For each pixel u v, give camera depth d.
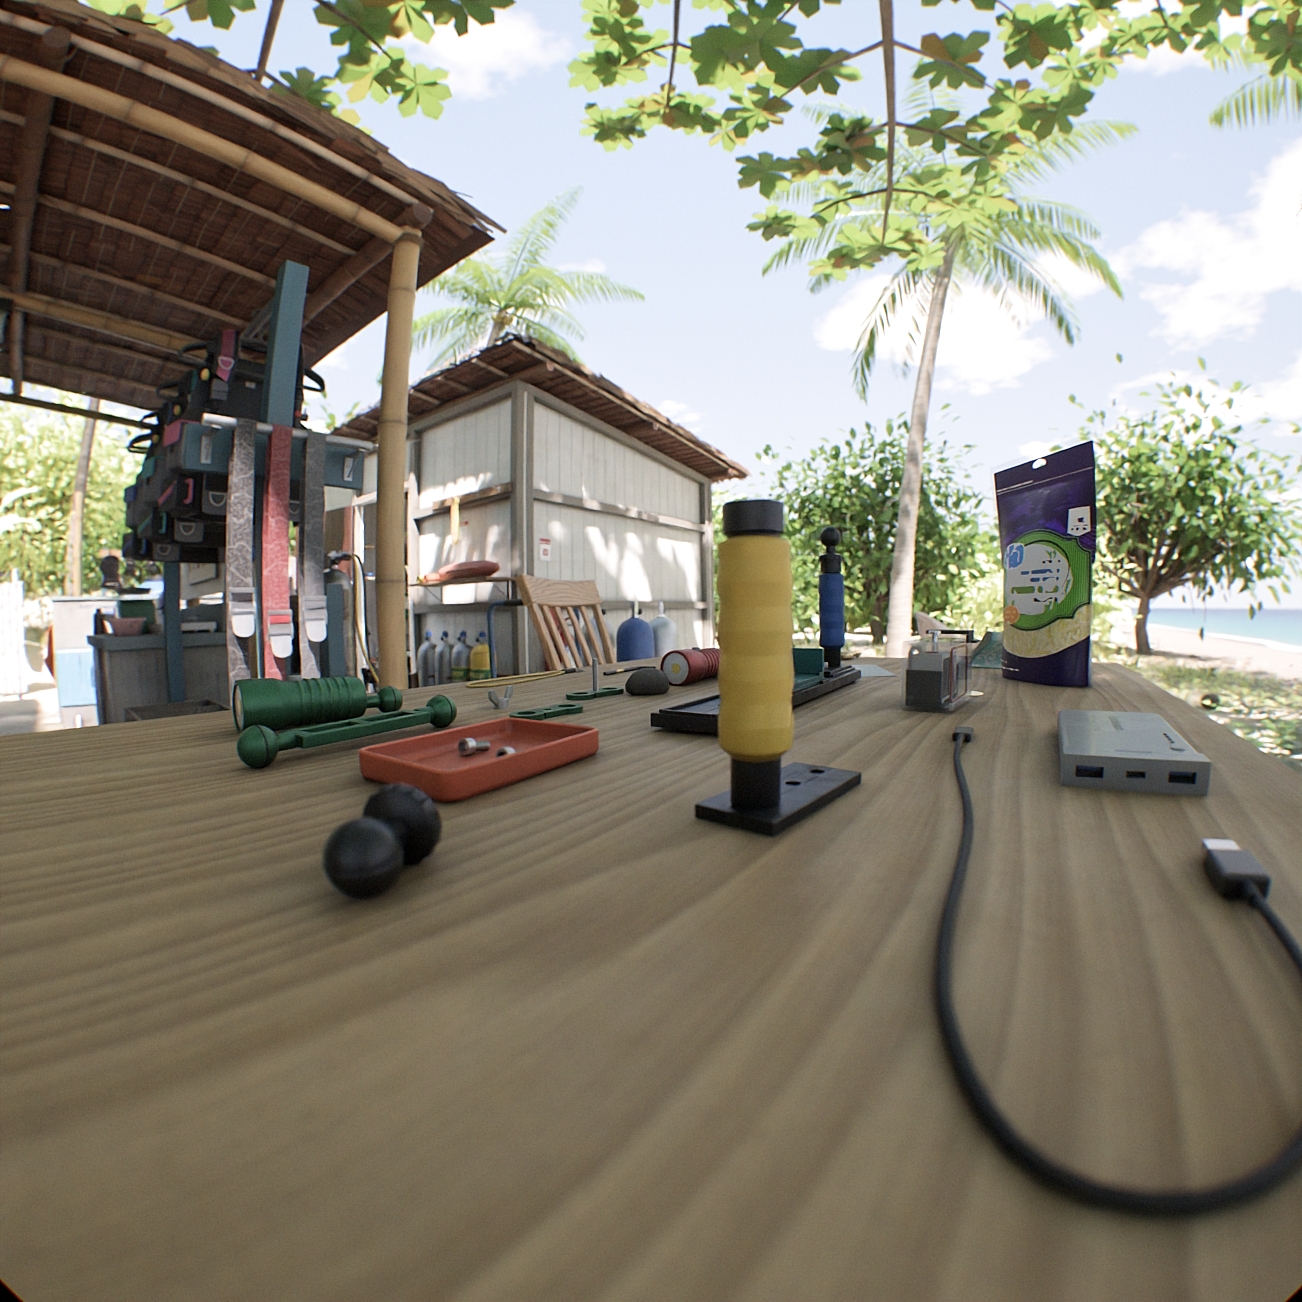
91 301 1.735
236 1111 0.071
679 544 5.746
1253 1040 0.068
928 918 0.143
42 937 0.104
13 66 0.530
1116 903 0.132
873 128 2.970
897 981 0.116
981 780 0.261
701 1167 0.071
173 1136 0.061
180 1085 0.073
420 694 0.614
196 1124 0.065
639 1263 0.054
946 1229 0.054
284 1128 0.070
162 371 2.421
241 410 1.422
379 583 1.567
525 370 3.841
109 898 0.133
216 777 0.272
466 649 3.978
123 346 2.110
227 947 0.122
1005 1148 0.064
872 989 0.115
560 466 4.340
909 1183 0.063
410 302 1.561
